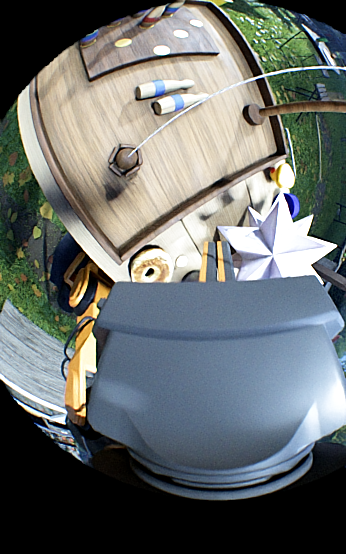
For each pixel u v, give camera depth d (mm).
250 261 327
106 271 270
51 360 515
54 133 96
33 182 395
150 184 245
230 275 81
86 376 769
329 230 3507
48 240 595
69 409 76
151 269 333
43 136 74
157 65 125
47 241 591
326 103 135
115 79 106
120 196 223
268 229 301
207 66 168
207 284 60
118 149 176
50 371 419
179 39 84
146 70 123
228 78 205
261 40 491
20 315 434
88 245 230
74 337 881
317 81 1205
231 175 332
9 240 346
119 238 250
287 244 294
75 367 160
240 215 422
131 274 288
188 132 237
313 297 50
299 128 1442
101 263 258
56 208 166
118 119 158
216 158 293
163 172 249
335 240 4483
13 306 386
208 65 167
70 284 532
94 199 197
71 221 194
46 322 667
